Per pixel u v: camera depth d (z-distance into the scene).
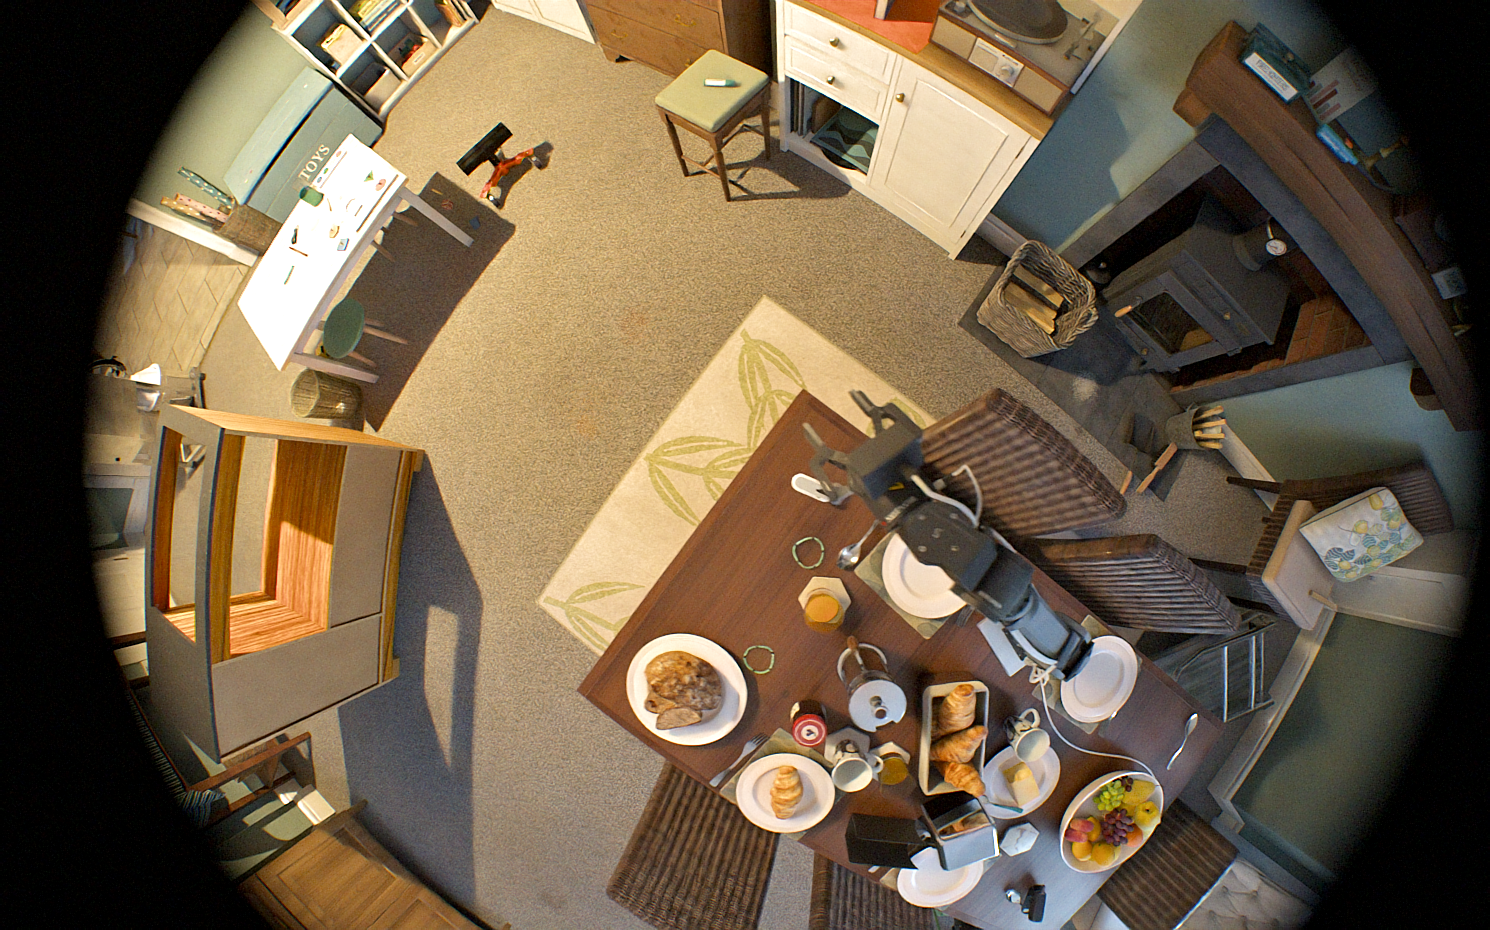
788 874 1.598
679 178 1.795
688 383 1.736
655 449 1.716
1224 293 1.081
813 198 1.783
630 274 1.768
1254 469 1.589
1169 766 0.888
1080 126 1.043
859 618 0.931
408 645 1.674
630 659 0.929
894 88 1.155
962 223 1.524
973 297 1.749
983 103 1.016
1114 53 0.790
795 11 1.069
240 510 1.722
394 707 1.654
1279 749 1.382
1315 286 1.039
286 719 1.053
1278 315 1.065
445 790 1.626
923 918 0.887
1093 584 1.062
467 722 1.651
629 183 1.797
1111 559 0.895
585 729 1.650
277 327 1.244
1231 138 0.741
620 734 1.648
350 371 1.584
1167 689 0.908
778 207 1.781
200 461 1.744
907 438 0.404
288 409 1.754
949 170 1.331
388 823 1.608
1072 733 0.906
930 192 1.487
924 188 1.488
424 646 1.674
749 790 0.887
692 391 1.729
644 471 1.712
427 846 1.602
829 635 0.930
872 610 0.932
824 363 1.732
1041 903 0.821
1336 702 1.252
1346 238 0.588
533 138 1.824
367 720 1.648
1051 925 0.862
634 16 1.456
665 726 0.879
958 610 0.930
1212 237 1.082
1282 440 1.351
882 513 0.472
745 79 1.323
